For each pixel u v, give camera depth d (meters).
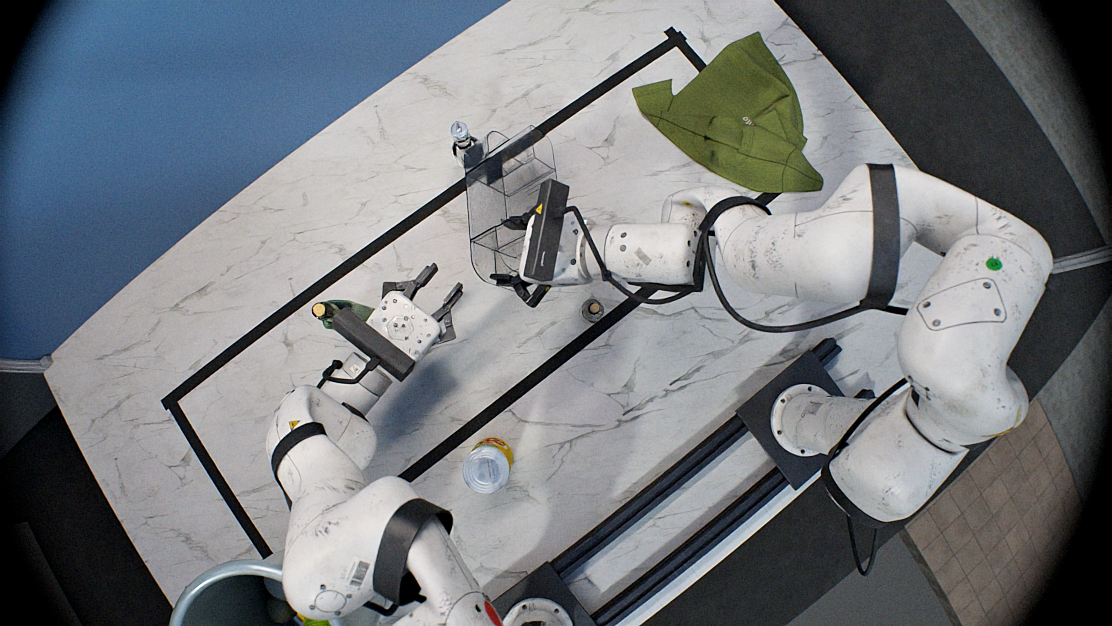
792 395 0.871
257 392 0.919
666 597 0.877
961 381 0.342
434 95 0.988
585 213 0.959
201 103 0.724
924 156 1.784
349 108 0.979
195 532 0.886
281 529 0.888
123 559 1.608
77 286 0.839
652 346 0.928
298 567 0.405
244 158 0.894
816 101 0.987
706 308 0.936
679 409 0.914
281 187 0.966
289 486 0.537
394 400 0.917
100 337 0.931
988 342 0.341
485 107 0.985
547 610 0.828
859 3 1.863
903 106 1.809
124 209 0.783
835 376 0.920
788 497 0.897
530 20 1.008
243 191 0.966
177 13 0.577
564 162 0.971
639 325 0.933
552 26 1.006
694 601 1.599
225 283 0.944
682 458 0.897
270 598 0.812
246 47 0.697
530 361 0.925
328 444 0.553
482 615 0.392
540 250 0.610
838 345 0.898
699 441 0.907
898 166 0.423
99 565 1.603
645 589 0.848
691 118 0.973
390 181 0.967
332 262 0.948
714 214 0.569
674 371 0.922
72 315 0.889
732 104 0.983
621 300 0.938
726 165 0.966
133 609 1.585
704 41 1.002
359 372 0.724
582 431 0.910
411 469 0.902
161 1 0.547
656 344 0.928
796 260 0.445
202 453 0.904
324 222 0.957
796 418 0.812
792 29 1.007
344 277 0.944
